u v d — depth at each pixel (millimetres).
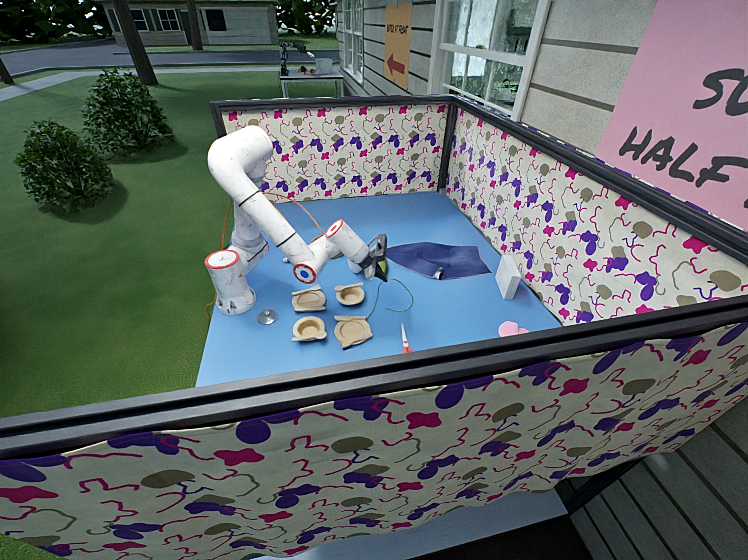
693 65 773
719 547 841
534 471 709
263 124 1705
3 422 328
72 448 334
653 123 884
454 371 387
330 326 1205
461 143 1838
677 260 803
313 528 614
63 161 3550
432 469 525
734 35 690
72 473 328
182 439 338
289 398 356
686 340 432
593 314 1076
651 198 801
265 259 1528
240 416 352
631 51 916
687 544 924
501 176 1501
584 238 1079
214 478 406
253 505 475
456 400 397
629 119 949
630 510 1106
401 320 1233
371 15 3701
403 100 1737
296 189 1964
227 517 511
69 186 3753
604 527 1230
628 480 1102
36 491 344
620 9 929
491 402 425
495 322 1231
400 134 1889
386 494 565
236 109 1594
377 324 1216
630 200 857
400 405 383
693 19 759
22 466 309
